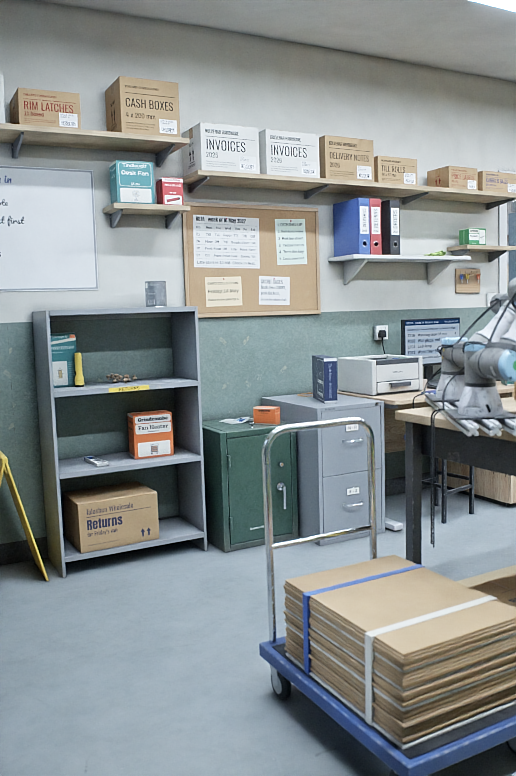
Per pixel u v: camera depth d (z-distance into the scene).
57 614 2.900
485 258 4.838
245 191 3.956
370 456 2.370
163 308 3.429
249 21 3.707
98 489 3.605
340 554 3.526
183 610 2.912
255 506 3.666
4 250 3.384
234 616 2.840
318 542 3.667
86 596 3.084
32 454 3.529
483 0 3.289
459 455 2.269
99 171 3.569
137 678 2.367
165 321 3.800
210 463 3.672
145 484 3.821
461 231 4.580
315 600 1.983
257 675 2.366
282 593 3.059
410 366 4.021
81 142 3.400
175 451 3.713
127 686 2.316
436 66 4.487
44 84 3.408
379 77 4.314
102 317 3.638
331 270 4.263
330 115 4.173
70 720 2.121
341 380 4.164
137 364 3.746
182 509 3.876
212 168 3.580
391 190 4.189
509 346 1.916
